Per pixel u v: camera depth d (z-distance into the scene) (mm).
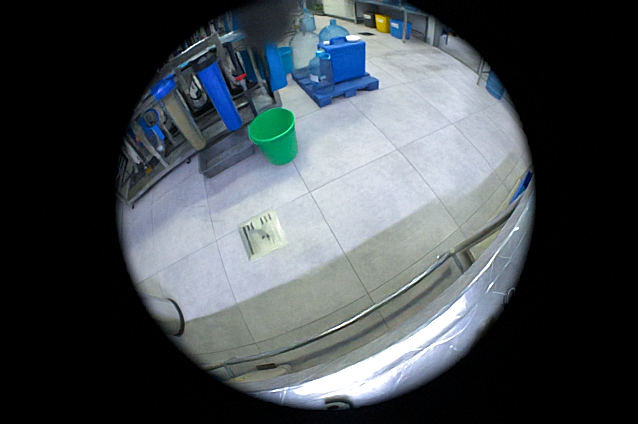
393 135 1263
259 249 995
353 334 767
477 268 145
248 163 1265
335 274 909
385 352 113
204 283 921
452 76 1665
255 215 1087
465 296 123
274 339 776
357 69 1411
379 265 907
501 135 1223
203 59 658
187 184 1253
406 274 870
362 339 750
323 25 2754
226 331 793
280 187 1155
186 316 821
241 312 845
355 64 1361
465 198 1009
